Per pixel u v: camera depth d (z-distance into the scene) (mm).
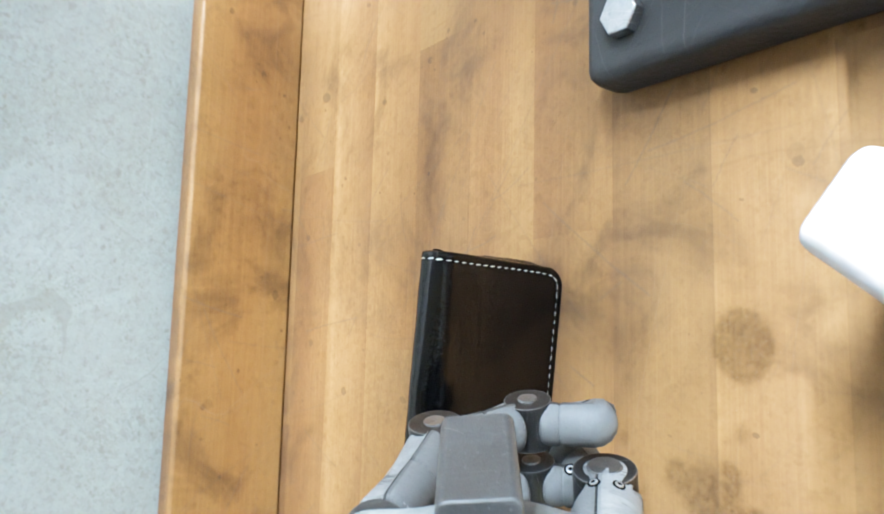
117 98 453
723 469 243
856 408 214
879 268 153
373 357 407
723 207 253
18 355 409
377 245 415
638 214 280
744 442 239
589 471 209
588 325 293
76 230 433
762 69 247
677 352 261
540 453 226
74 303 428
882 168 156
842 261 160
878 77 219
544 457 224
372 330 410
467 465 131
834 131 227
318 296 460
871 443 210
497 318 284
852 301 218
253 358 469
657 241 272
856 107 223
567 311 302
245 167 477
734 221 249
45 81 430
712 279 253
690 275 260
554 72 322
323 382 445
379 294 408
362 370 414
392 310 397
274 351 478
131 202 453
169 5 478
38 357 415
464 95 368
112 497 431
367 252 422
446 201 371
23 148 420
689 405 255
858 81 223
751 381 239
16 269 412
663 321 267
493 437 140
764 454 233
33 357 413
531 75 333
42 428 413
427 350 268
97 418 430
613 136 293
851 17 219
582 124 306
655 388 266
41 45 430
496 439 139
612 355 283
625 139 288
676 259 265
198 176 457
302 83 506
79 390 426
